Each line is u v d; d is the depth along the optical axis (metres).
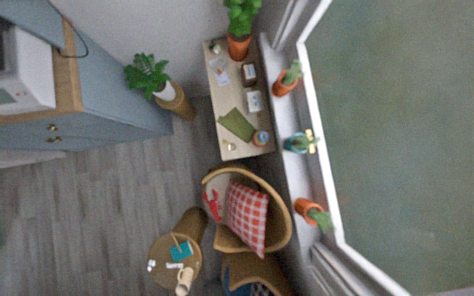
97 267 1.263
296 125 0.516
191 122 1.325
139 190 1.295
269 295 0.705
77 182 1.298
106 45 0.644
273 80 0.524
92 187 1.296
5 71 0.370
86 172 1.303
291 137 0.439
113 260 1.265
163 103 0.893
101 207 1.288
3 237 1.275
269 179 0.961
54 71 0.476
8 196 1.292
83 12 0.500
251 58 0.695
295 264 0.720
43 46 0.450
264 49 0.529
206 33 0.671
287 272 0.907
